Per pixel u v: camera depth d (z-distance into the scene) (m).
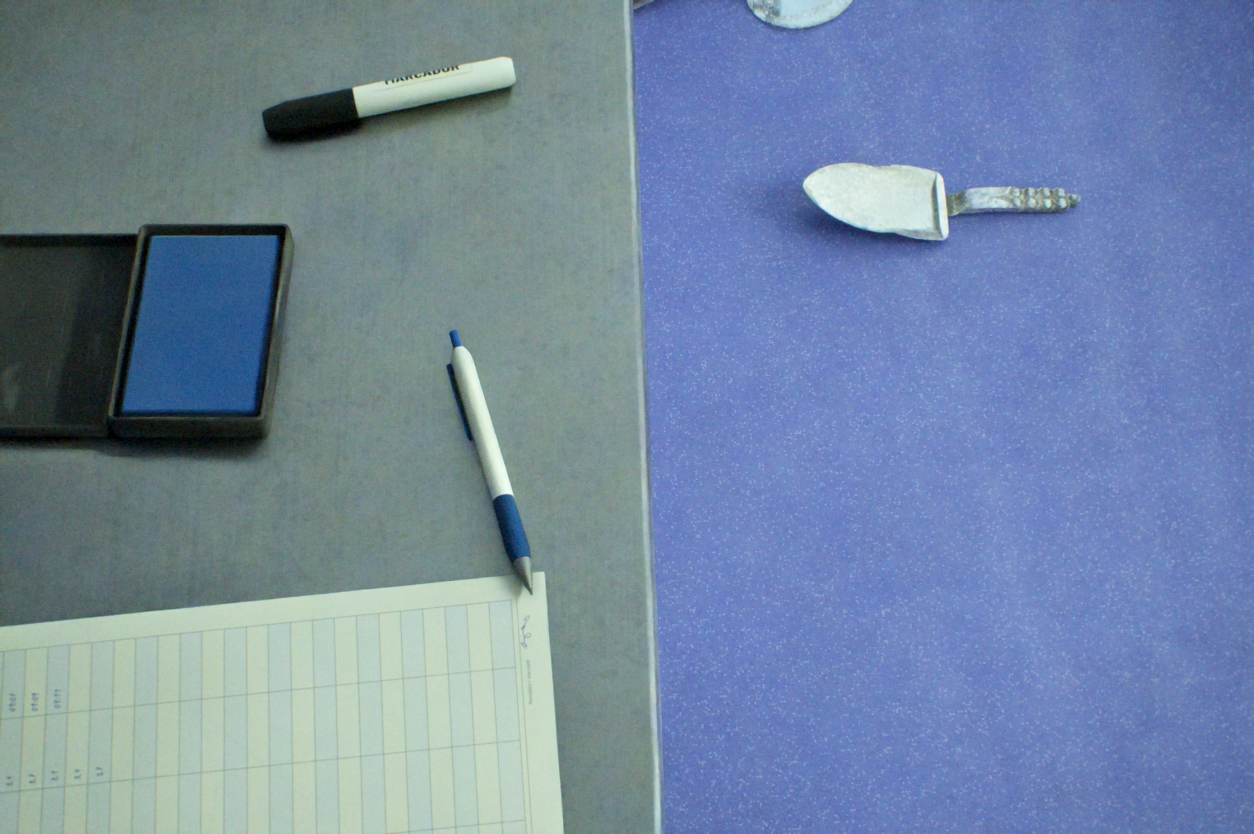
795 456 2.185
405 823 1.044
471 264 1.193
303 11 1.284
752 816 2.011
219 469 1.141
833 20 2.443
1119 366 2.214
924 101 2.384
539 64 1.256
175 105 1.256
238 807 1.052
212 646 1.092
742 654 2.087
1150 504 2.139
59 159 1.243
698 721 2.058
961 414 2.198
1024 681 2.059
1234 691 2.043
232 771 1.061
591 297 1.179
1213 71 2.381
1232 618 2.077
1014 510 2.144
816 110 2.386
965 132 2.361
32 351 1.179
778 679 2.073
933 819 2.000
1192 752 2.017
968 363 2.225
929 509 2.149
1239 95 2.364
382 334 1.175
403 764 1.058
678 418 2.213
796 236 2.310
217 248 1.190
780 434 2.198
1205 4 2.425
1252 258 2.266
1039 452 2.173
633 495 1.121
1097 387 2.204
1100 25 2.420
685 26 2.451
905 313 2.257
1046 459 2.168
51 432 1.151
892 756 2.031
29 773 1.066
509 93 1.247
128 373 1.155
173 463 1.145
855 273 2.284
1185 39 2.404
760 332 2.256
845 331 2.251
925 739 2.037
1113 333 2.233
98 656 1.093
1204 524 2.126
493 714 1.068
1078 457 2.168
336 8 1.284
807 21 2.441
